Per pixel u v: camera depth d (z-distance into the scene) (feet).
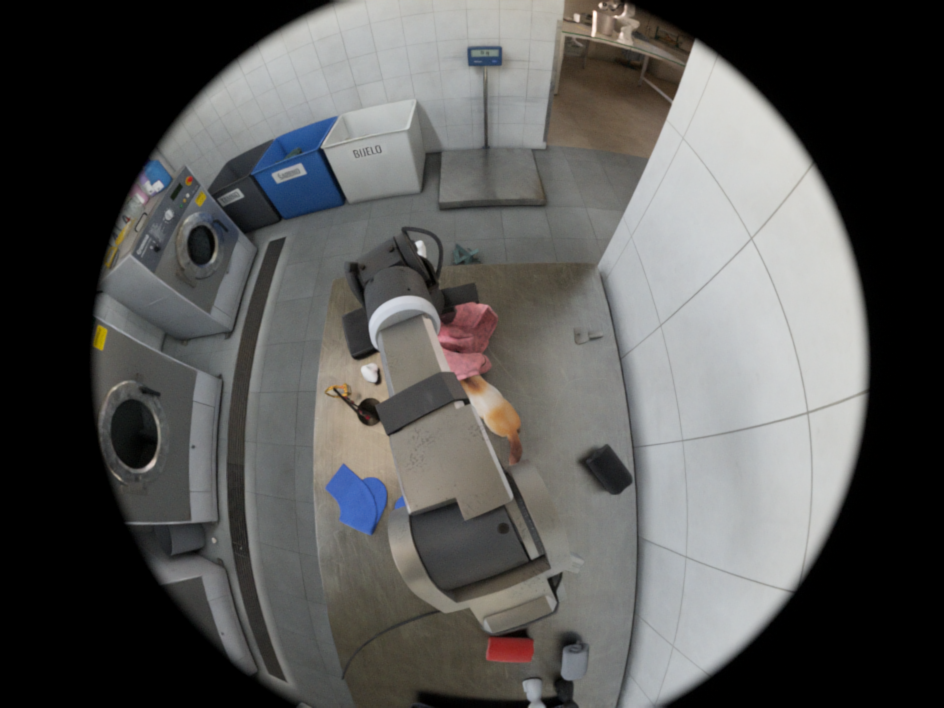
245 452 4.478
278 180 5.000
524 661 1.211
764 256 0.693
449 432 0.540
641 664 1.128
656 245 1.446
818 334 0.488
